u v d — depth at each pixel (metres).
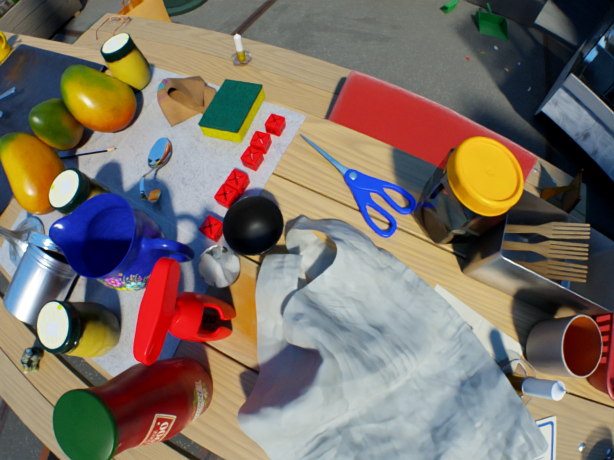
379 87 0.770
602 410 0.310
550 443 0.298
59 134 0.364
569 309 0.322
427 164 0.450
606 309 0.273
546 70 1.670
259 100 0.463
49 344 0.241
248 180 0.419
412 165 0.448
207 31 0.992
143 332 0.192
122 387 0.184
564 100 1.164
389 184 0.424
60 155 0.436
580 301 0.289
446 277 0.388
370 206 0.417
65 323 0.251
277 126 0.438
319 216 0.415
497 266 0.319
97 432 0.136
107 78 0.396
